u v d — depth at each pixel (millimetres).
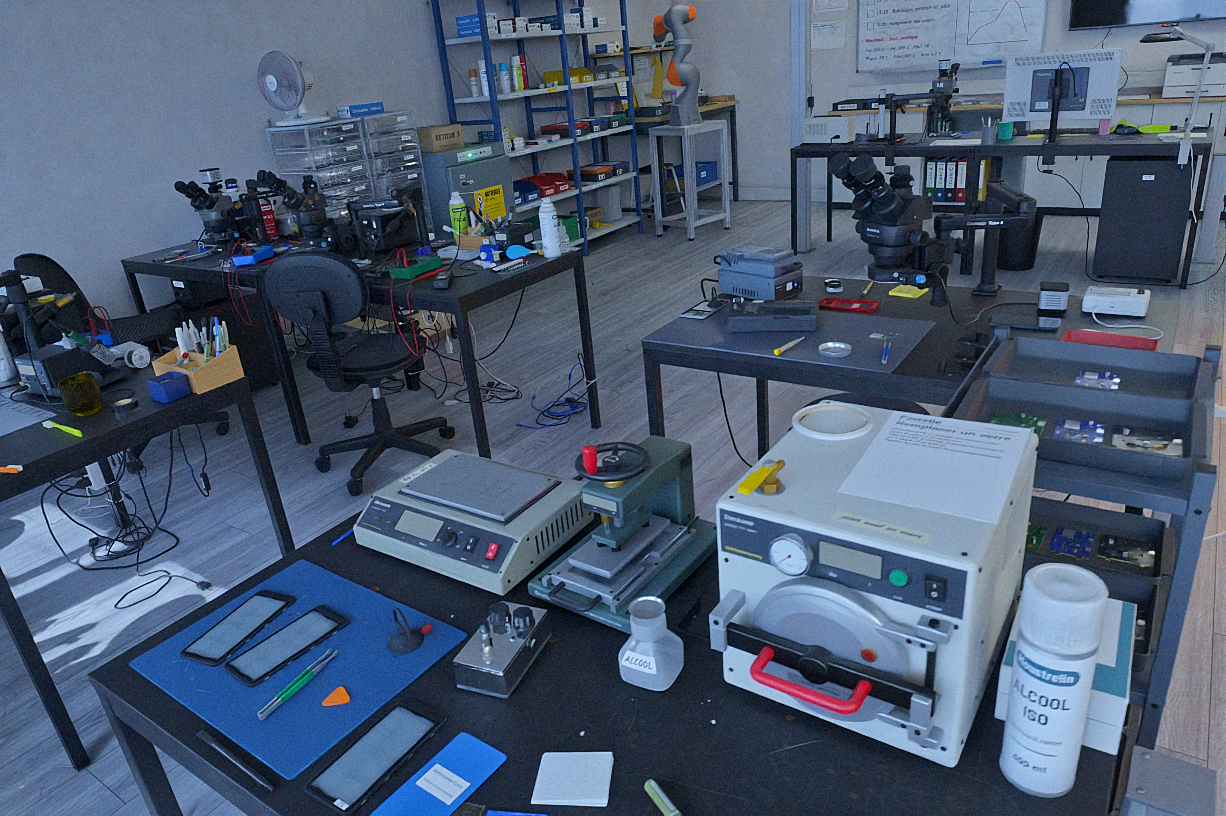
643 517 1121
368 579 1195
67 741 1858
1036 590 695
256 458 2162
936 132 4906
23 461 1718
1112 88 4216
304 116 4321
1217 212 4524
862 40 6681
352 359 2964
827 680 771
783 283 2213
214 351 2081
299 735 916
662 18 6227
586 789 810
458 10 5446
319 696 972
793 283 2236
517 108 6052
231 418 3853
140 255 3873
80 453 1792
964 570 697
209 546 2784
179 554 2754
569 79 5760
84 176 3766
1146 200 4278
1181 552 992
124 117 3868
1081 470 1055
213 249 3827
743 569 841
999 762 798
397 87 5139
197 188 3286
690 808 785
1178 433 1108
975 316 1988
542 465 3108
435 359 4356
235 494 3125
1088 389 1193
